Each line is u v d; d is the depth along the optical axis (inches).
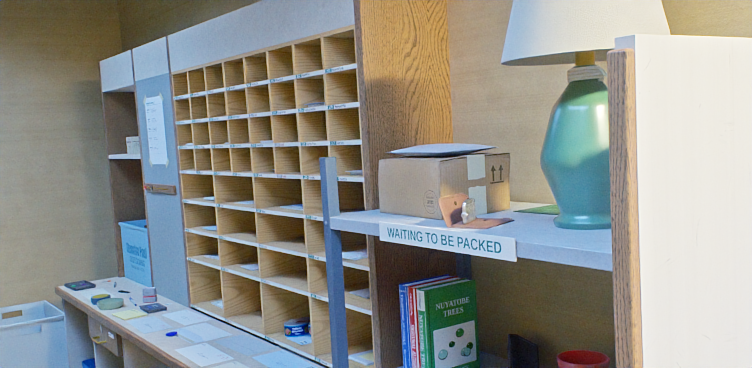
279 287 99.11
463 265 78.80
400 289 70.38
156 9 150.11
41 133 161.69
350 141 76.59
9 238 158.95
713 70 41.17
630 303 38.15
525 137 71.67
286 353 92.00
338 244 69.67
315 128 86.39
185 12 138.04
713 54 41.10
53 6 162.04
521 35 51.01
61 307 165.47
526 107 71.20
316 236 87.06
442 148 63.84
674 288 40.00
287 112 87.02
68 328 146.33
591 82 52.64
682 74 39.56
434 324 68.33
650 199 38.49
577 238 49.05
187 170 115.12
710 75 41.03
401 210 67.03
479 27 75.37
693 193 40.62
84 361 145.00
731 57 42.12
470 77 77.14
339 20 76.02
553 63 59.37
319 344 87.93
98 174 168.75
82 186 166.91
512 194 73.84
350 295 83.93
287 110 86.97
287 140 91.62
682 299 40.46
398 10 75.45
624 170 37.60
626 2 48.43
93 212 168.47
